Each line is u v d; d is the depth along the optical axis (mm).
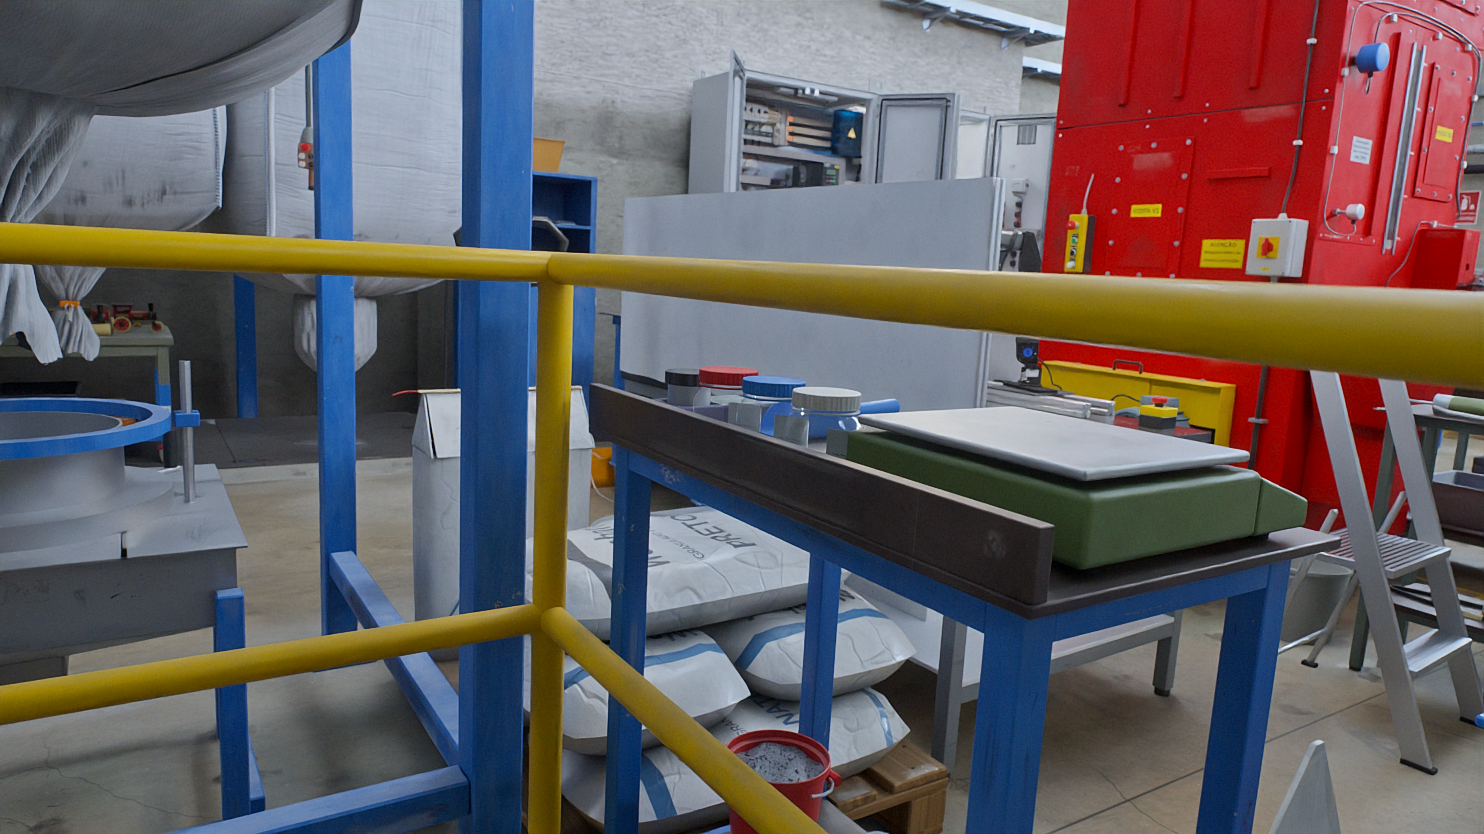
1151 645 2999
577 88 5428
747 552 1865
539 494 1319
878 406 1418
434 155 4329
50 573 1425
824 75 6327
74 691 1048
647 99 5671
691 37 5763
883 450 933
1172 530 803
